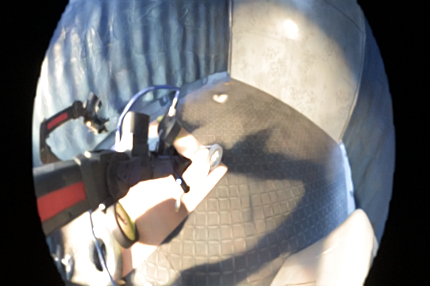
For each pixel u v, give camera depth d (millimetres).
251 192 415
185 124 672
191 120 697
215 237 321
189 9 562
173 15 518
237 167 487
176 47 650
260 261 265
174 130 230
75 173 54
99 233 216
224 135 612
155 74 636
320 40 425
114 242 230
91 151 105
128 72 482
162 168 241
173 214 361
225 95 917
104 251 216
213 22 755
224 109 776
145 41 480
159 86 185
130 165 151
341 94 446
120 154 135
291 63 716
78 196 55
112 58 370
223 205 388
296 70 709
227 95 918
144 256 258
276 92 940
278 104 872
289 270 170
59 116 110
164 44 581
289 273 160
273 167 482
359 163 225
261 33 767
